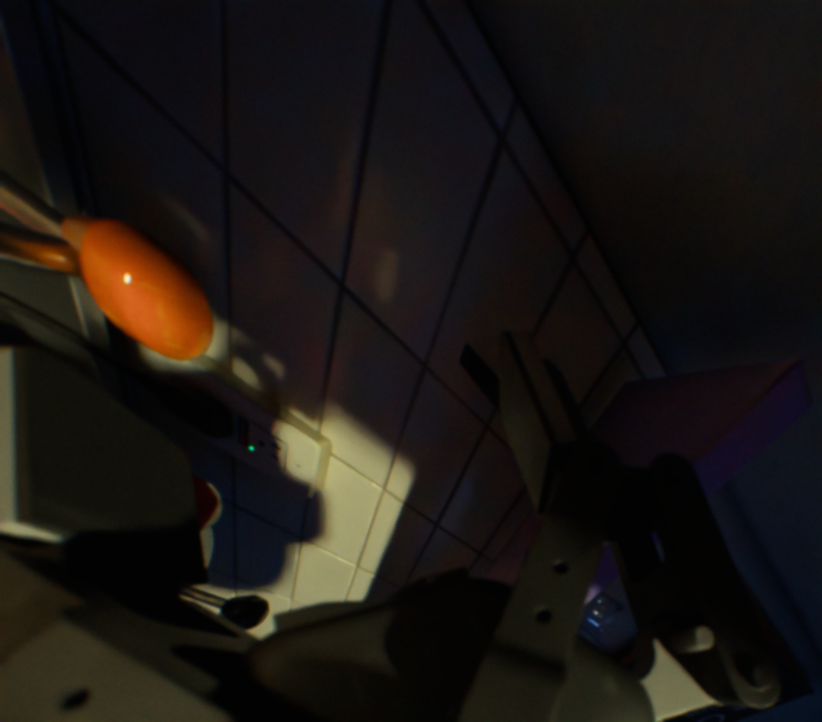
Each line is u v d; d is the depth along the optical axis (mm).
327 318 242
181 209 200
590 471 52
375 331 249
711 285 164
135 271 99
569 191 206
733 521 417
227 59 165
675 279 183
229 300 232
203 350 127
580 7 117
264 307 235
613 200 178
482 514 379
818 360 143
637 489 59
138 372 226
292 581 440
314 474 303
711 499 390
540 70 154
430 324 248
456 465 332
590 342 262
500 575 334
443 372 271
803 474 222
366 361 263
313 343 252
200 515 171
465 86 175
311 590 455
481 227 213
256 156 187
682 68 104
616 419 241
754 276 139
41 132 165
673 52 103
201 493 167
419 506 365
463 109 180
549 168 197
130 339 243
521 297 239
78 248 94
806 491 235
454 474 339
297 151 187
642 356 272
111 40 160
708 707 815
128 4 154
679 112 115
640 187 155
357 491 347
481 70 172
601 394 291
